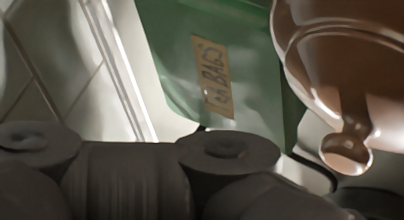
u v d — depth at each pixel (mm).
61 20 393
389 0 246
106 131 489
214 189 97
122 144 103
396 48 248
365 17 254
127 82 470
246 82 394
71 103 435
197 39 381
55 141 102
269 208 91
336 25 260
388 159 518
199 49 389
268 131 429
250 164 99
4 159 95
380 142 281
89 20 419
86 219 97
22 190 89
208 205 98
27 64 380
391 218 544
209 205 97
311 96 283
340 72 263
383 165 529
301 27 277
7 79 369
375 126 270
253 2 351
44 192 92
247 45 363
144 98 488
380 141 280
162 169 99
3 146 99
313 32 266
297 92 297
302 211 89
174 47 401
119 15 418
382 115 265
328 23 263
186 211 98
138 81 471
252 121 429
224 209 95
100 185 97
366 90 260
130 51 446
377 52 251
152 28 395
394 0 246
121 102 493
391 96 257
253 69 379
